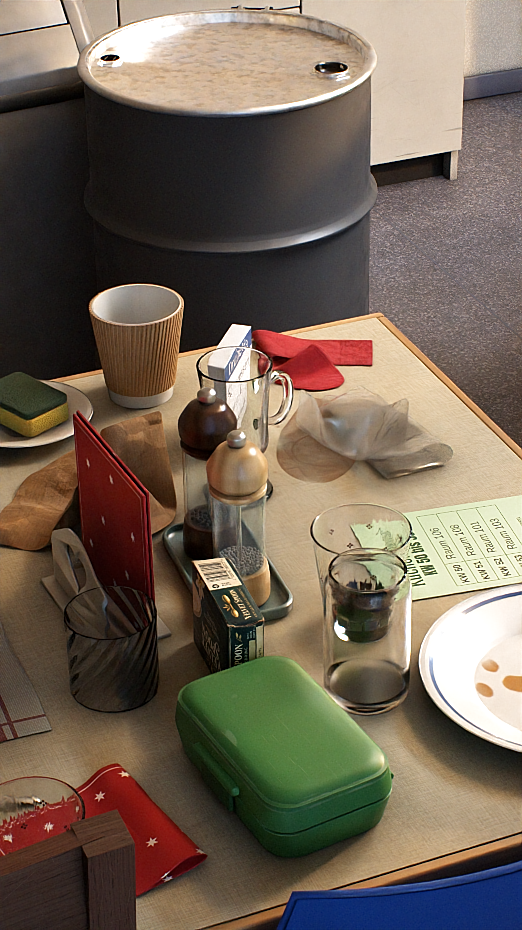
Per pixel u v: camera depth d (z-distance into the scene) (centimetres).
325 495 208.3
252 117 303.8
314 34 336.1
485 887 151.5
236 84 316.7
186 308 320.9
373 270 423.7
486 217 445.7
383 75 441.2
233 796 163.9
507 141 482.9
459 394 226.1
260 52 329.0
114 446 201.1
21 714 177.7
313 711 167.4
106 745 174.3
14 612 191.4
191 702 169.0
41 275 358.5
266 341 234.6
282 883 159.3
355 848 162.6
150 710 178.3
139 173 312.7
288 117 305.6
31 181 349.1
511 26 502.2
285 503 207.1
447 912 152.2
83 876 138.3
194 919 156.0
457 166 470.4
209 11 341.3
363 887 158.8
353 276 329.5
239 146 305.8
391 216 447.0
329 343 236.5
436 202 453.1
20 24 341.4
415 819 165.5
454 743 173.7
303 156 310.1
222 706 168.2
